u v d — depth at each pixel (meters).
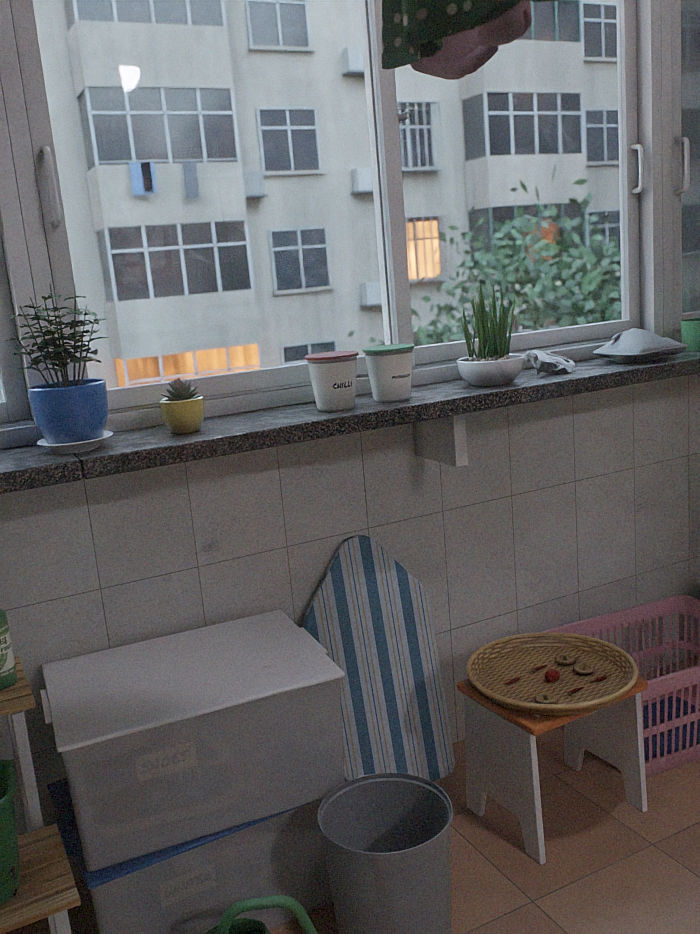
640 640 2.443
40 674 1.709
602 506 2.302
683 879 1.659
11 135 1.561
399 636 2.003
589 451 2.253
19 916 1.272
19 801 1.729
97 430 1.537
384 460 1.983
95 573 1.727
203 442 1.556
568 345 2.223
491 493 2.133
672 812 1.858
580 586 2.311
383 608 1.986
